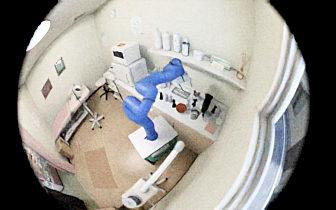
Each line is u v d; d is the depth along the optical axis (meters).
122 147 1.674
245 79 0.651
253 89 0.406
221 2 0.295
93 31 1.535
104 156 1.527
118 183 1.210
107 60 2.304
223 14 0.407
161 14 0.747
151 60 1.381
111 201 0.873
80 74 1.929
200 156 1.198
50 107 1.155
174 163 1.479
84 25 1.127
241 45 0.524
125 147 1.676
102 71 2.558
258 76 0.344
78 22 0.854
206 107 1.019
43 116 0.826
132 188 0.559
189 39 0.836
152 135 0.957
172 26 0.817
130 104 0.578
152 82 0.599
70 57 1.365
